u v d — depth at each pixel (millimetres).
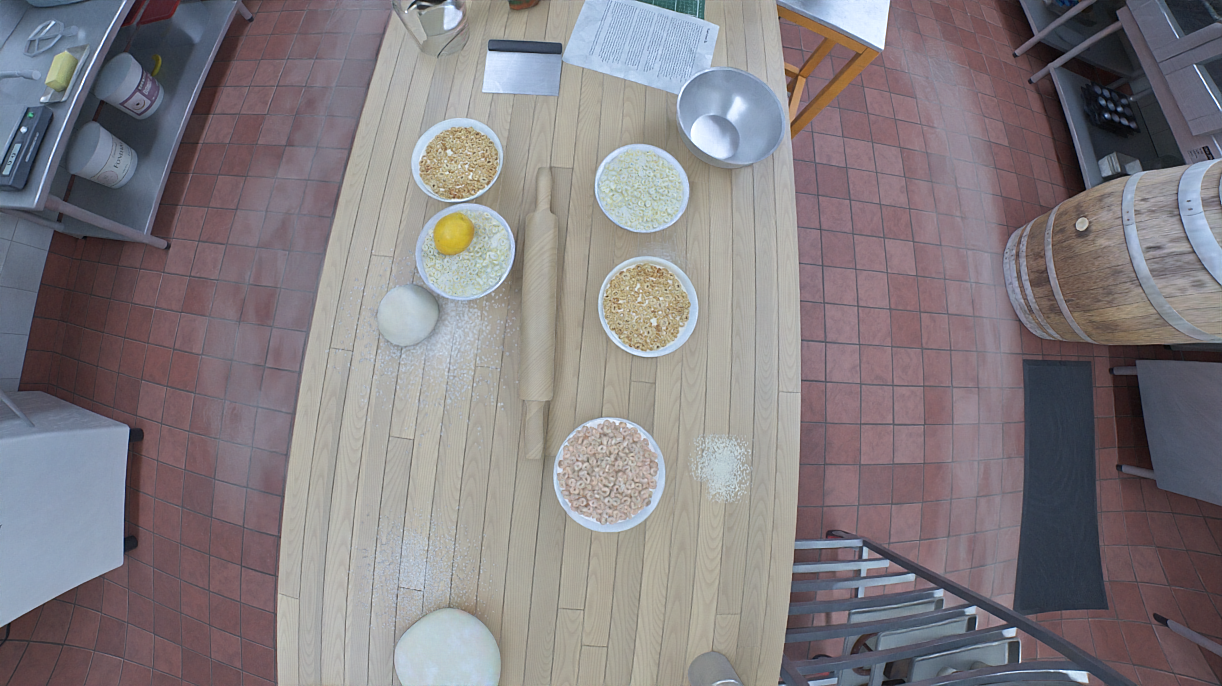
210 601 1303
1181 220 937
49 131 1011
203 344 1548
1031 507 1441
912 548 1421
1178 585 1359
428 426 670
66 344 1510
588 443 633
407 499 642
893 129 1859
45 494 941
